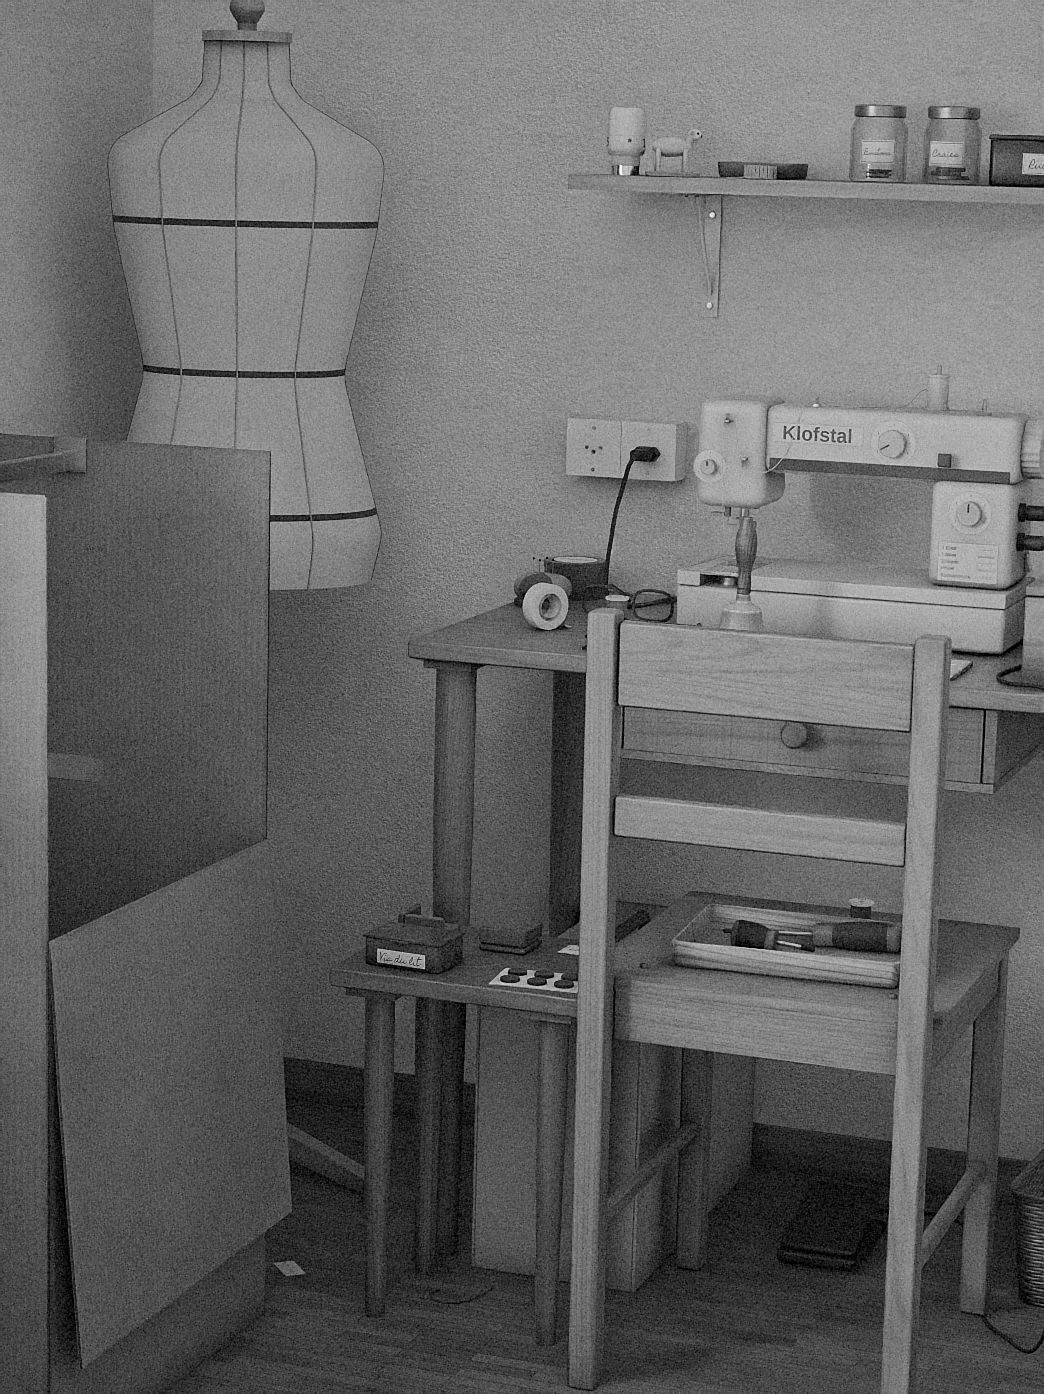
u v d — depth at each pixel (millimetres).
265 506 3355
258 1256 3491
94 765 4149
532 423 4023
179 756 3442
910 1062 3129
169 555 3407
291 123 3738
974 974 3312
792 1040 3205
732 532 3949
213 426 3780
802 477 3905
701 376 3931
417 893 4191
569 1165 3616
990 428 3547
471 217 4007
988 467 3554
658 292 3933
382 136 4034
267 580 3369
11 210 3817
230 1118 3335
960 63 3751
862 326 3846
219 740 3421
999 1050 3498
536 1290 3440
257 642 3385
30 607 2910
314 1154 3961
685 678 3154
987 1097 3509
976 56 3742
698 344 3925
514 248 3993
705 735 3477
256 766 3410
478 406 4046
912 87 3776
